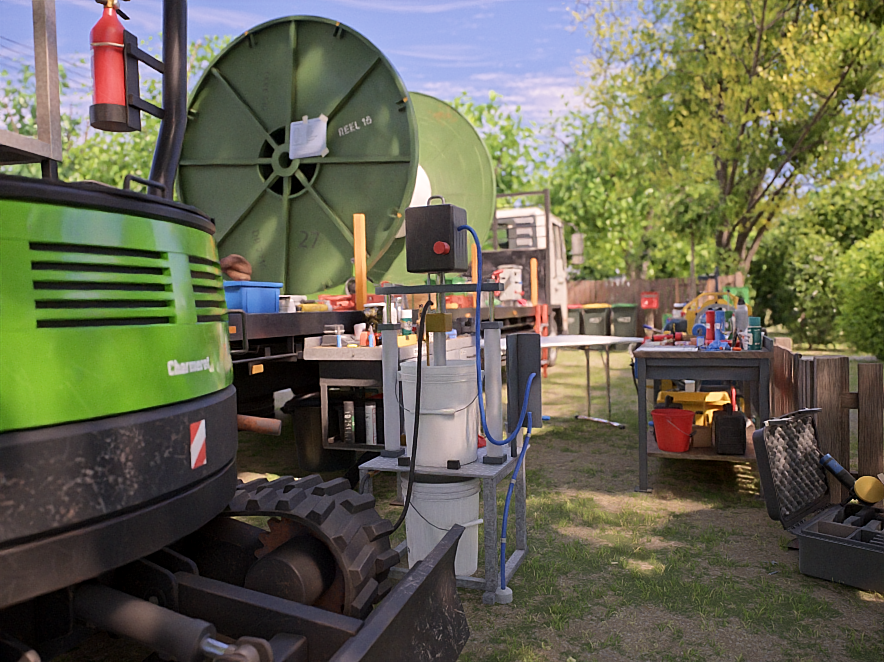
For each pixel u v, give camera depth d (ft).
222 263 12.181
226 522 6.972
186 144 19.646
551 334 31.404
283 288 18.438
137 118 6.230
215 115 19.228
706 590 7.537
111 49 6.056
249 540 6.696
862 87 35.362
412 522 8.092
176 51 6.591
